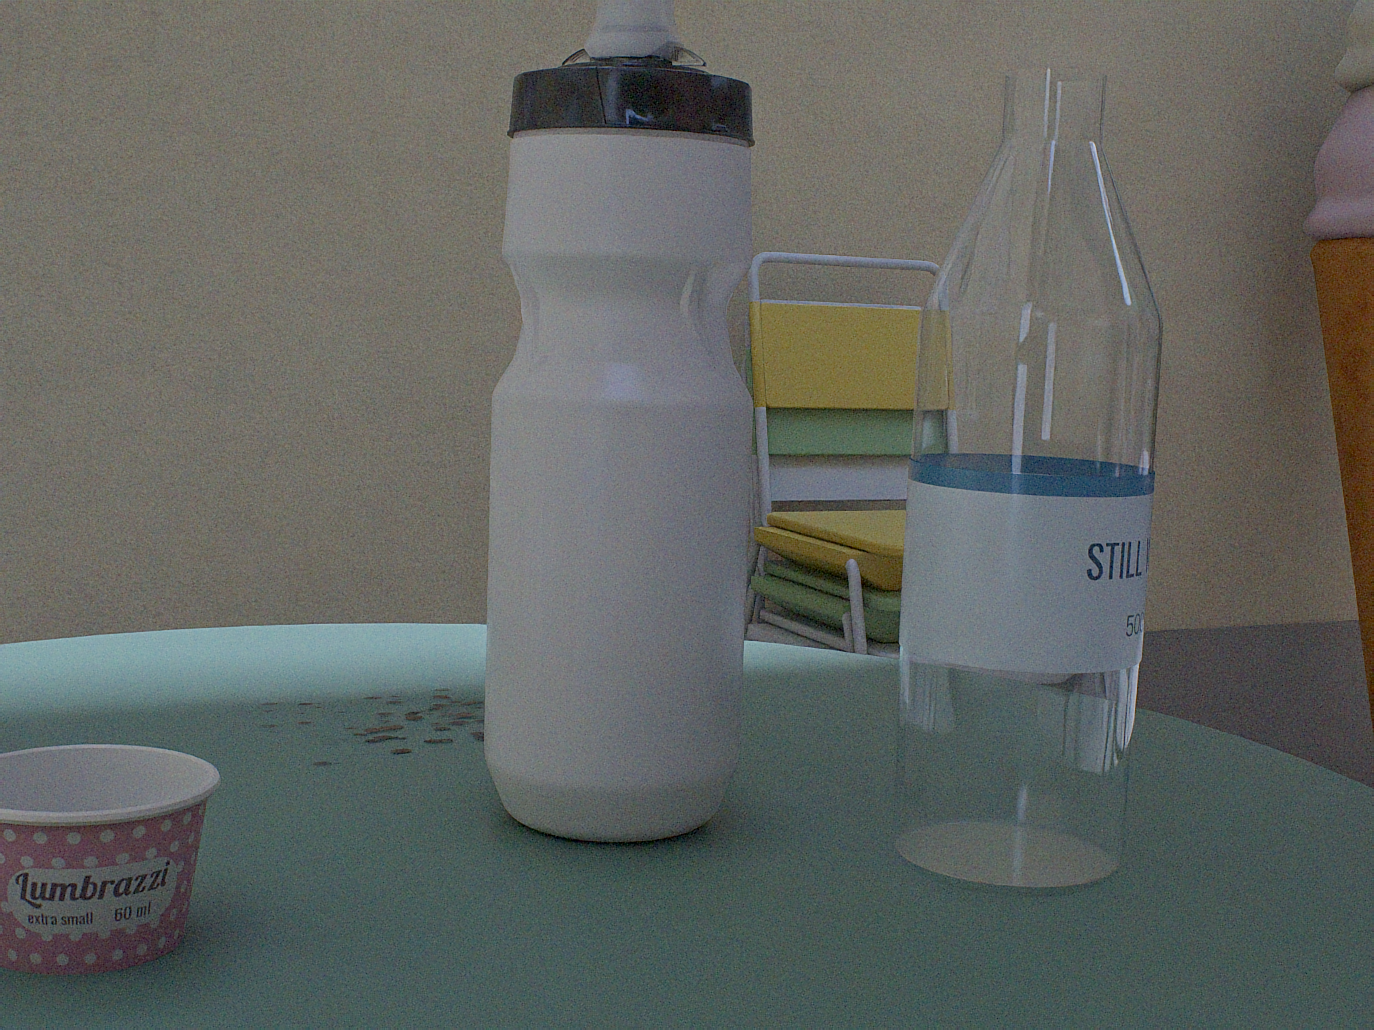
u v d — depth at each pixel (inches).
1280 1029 15.08
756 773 22.82
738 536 19.60
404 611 101.18
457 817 20.34
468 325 100.73
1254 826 21.27
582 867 18.73
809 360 104.45
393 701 25.90
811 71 108.03
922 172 112.25
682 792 19.36
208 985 15.10
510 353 102.01
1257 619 128.97
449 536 101.78
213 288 94.42
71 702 25.05
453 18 98.17
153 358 93.53
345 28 95.70
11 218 89.66
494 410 19.59
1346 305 115.81
